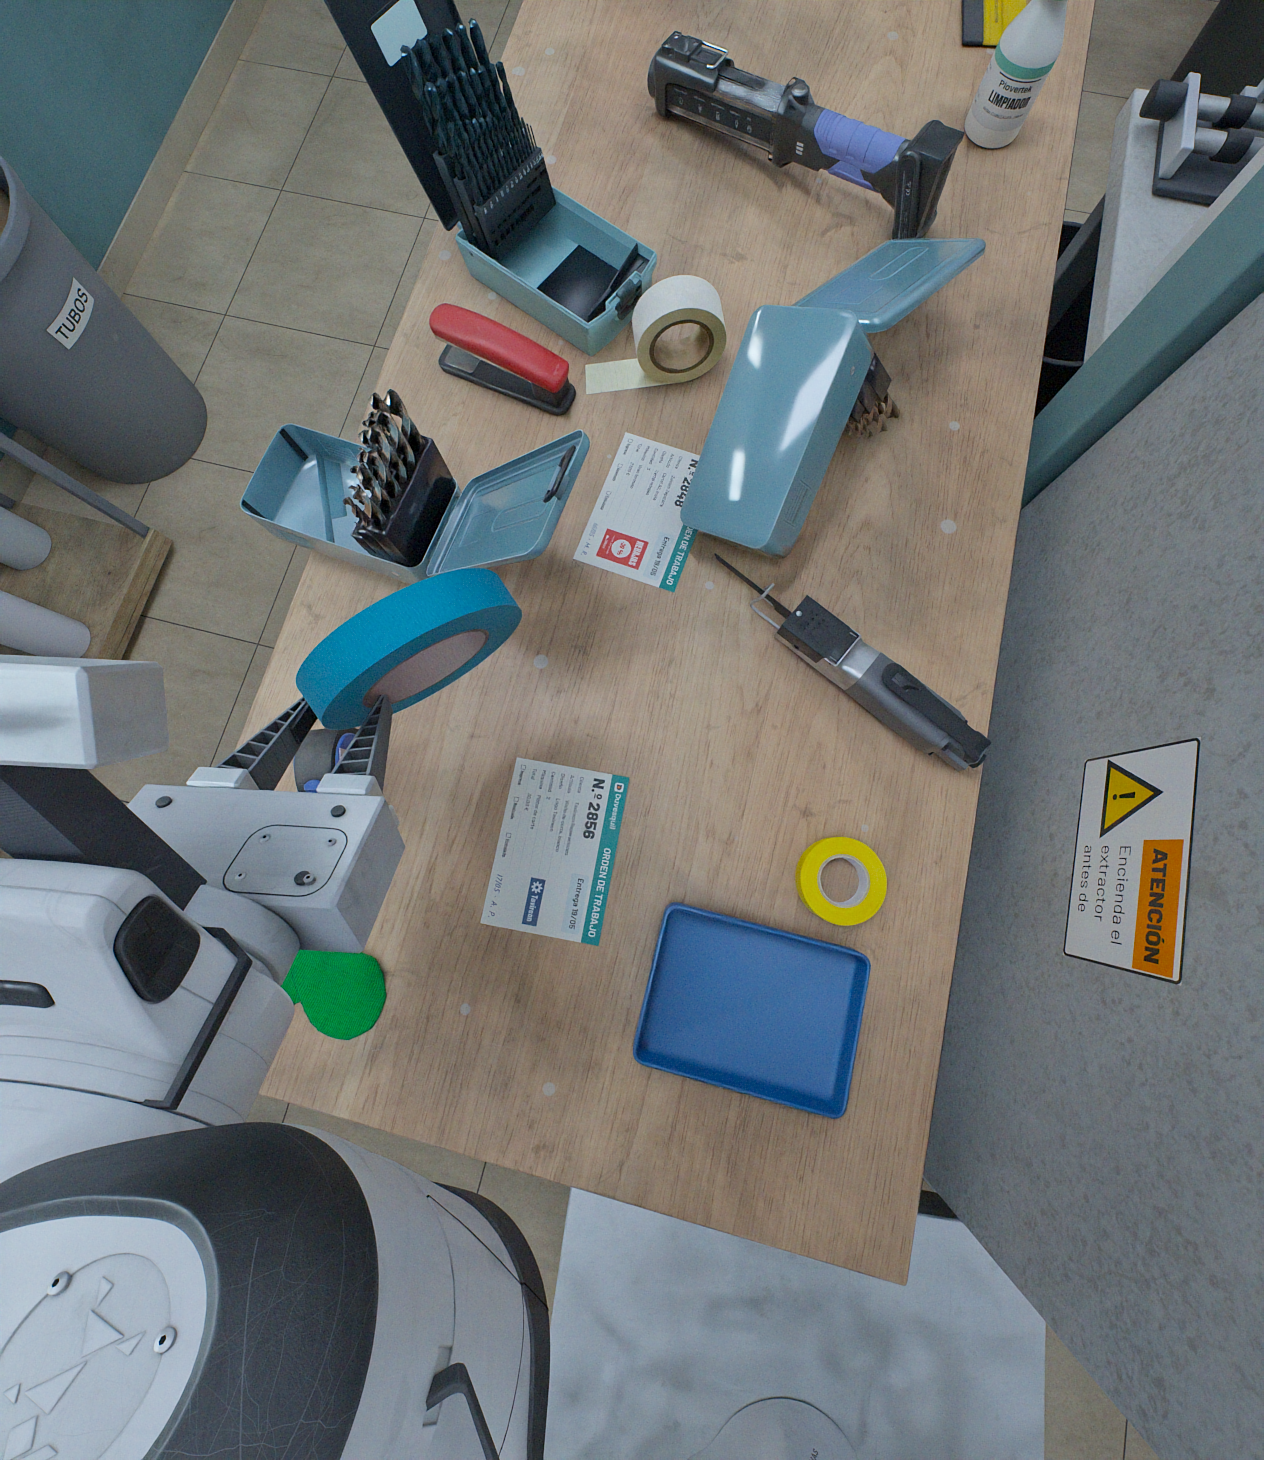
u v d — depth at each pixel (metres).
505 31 1.885
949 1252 0.561
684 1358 0.548
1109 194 0.658
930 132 0.563
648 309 0.549
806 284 0.641
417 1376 0.139
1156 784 0.395
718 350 0.586
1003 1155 0.452
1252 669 0.348
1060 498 0.597
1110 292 0.610
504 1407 0.182
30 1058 0.173
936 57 0.698
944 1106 0.541
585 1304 0.558
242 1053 0.207
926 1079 0.490
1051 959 0.452
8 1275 0.124
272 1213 0.132
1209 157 0.615
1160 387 0.488
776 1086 0.486
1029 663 0.580
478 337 0.567
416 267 1.718
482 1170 1.270
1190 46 1.827
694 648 0.564
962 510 0.587
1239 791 0.337
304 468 0.607
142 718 0.158
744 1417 0.533
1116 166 0.658
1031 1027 0.456
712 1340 0.550
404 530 0.503
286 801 0.273
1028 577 0.621
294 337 1.679
